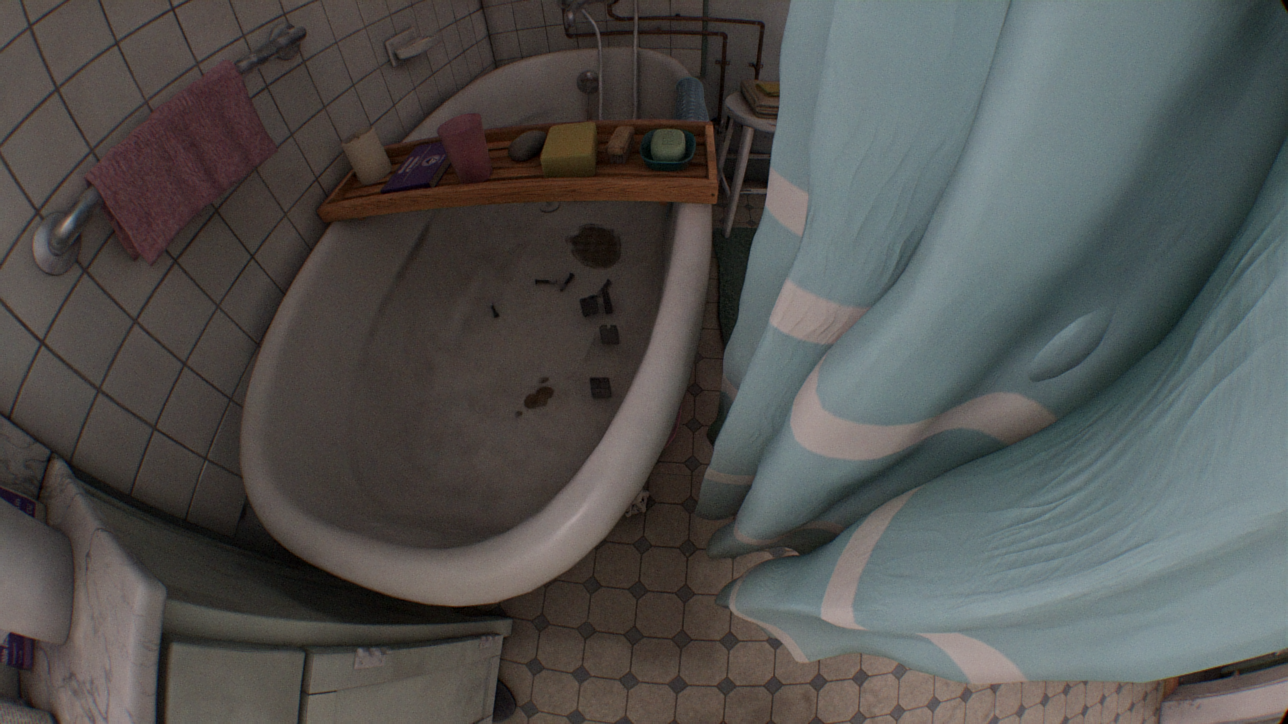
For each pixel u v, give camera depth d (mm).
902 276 111
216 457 421
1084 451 51
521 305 1023
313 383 545
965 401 146
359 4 544
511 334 973
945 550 79
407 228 822
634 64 1077
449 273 993
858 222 140
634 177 561
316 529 332
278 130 474
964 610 61
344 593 493
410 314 847
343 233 636
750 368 255
